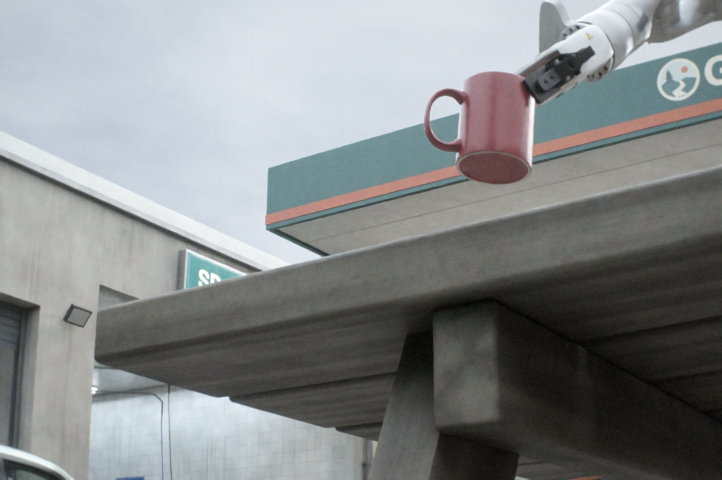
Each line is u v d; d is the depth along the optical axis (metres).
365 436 0.987
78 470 9.473
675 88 8.518
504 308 0.603
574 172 9.346
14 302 9.425
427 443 0.597
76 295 9.908
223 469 14.426
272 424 14.182
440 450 0.595
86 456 9.594
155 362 0.734
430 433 0.601
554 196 9.848
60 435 9.385
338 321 0.639
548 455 0.673
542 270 0.565
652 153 8.962
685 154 8.968
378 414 0.892
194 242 11.446
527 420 0.601
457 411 0.586
